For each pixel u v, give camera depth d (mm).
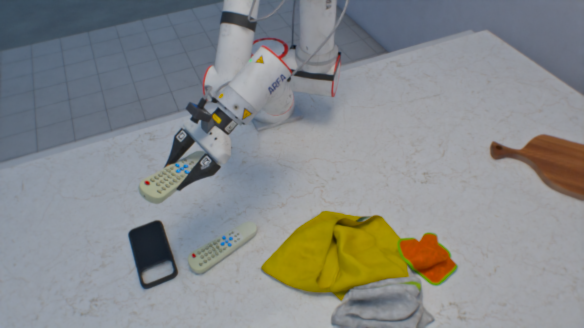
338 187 1134
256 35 3128
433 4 2386
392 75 1464
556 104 1346
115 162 1210
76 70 2870
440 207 1084
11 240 1040
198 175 794
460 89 1405
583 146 1189
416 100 1371
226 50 907
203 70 2844
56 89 2733
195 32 3171
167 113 2554
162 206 1102
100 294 941
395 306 863
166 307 918
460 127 1282
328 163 1193
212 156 801
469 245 1008
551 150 1181
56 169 1196
